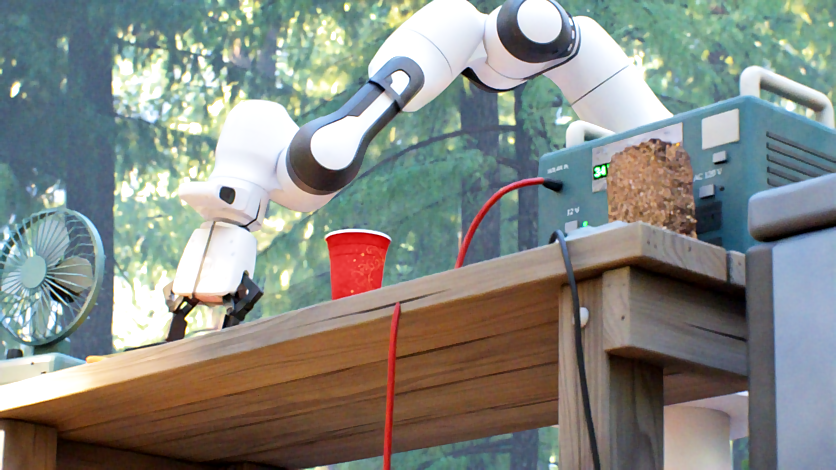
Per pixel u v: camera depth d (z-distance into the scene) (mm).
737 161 2360
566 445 2131
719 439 3019
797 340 1998
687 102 23172
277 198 2983
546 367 2553
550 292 2222
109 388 2723
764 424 2002
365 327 2384
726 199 2359
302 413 2854
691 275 2146
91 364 2747
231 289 2852
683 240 2138
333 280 2553
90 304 2957
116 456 3108
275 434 2988
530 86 17789
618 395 2118
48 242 2995
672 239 2126
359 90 2937
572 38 3104
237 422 2913
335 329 2404
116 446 3102
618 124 3129
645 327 2108
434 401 2753
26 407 2849
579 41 3116
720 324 2192
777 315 2022
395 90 2956
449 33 3057
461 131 18401
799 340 1996
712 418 3019
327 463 3193
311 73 26558
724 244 2347
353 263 2540
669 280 2148
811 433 1963
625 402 2123
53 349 2981
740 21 22530
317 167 2860
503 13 3062
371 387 2681
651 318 2117
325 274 25604
